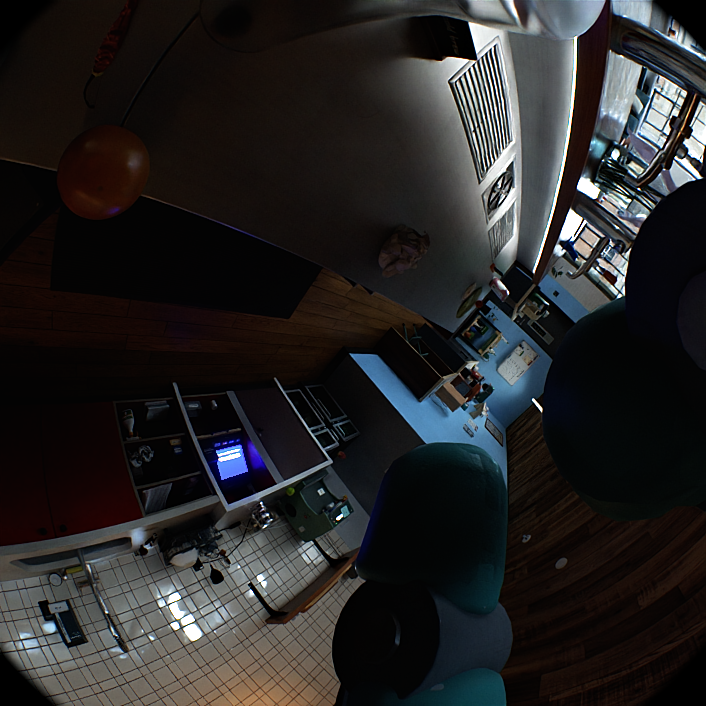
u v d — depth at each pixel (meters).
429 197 0.438
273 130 0.205
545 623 0.617
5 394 0.578
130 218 0.718
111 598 0.633
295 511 1.743
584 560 0.798
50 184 0.324
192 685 0.480
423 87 0.239
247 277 1.357
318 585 1.392
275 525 1.811
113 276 0.815
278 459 1.656
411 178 0.374
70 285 0.675
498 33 0.179
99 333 0.919
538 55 0.186
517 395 5.098
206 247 1.061
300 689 0.740
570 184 0.419
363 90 0.213
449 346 3.717
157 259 0.926
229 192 0.231
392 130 0.280
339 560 1.742
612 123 0.268
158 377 1.389
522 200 0.700
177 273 1.047
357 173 0.311
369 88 0.213
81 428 0.859
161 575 0.964
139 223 0.761
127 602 0.683
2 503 0.310
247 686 0.632
